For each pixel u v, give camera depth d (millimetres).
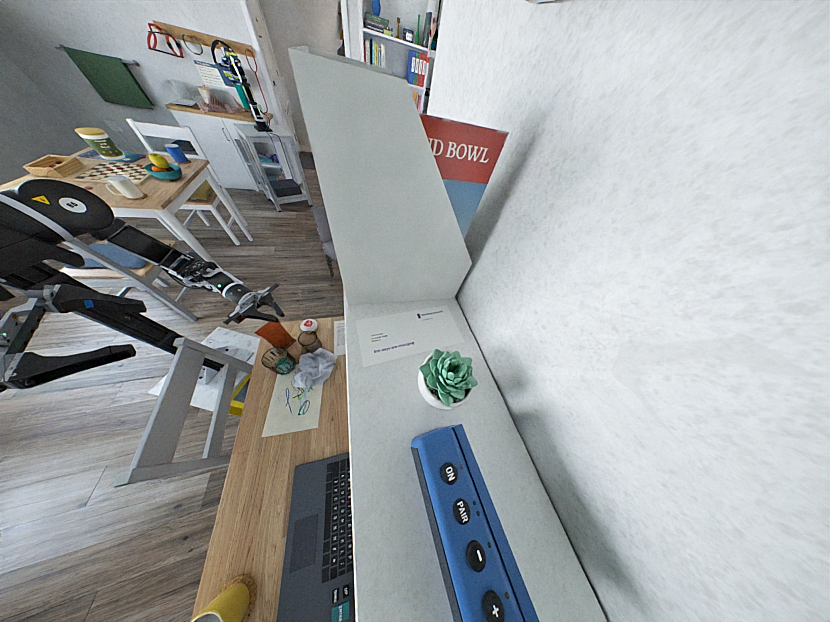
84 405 1072
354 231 253
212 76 2070
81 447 977
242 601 391
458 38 341
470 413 299
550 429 245
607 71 157
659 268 141
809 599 102
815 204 91
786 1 93
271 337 624
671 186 132
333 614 411
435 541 194
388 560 197
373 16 1888
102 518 861
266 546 460
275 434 588
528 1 201
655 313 146
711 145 116
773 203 101
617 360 171
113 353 277
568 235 199
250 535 465
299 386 658
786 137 96
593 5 161
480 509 182
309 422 621
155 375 1213
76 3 1626
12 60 1750
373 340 343
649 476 159
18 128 1745
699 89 118
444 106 413
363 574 189
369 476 234
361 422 266
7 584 734
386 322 370
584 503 213
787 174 97
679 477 143
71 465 936
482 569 157
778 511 108
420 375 262
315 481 531
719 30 110
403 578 192
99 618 727
